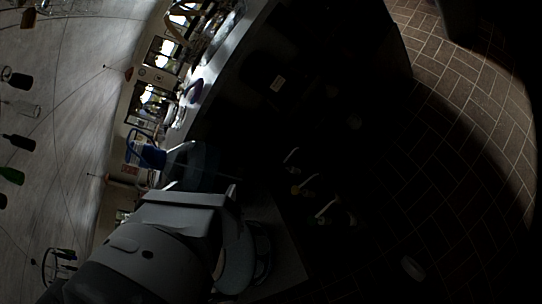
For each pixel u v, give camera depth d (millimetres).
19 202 955
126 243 84
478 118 364
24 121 896
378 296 616
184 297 80
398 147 896
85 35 1449
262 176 627
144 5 3008
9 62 394
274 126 927
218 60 599
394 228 808
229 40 570
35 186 1341
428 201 655
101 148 5339
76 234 3448
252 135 837
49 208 1815
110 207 7685
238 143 821
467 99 427
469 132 436
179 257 96
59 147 1971
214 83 555
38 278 1138
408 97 844
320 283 1111
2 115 526
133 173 8554
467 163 448
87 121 3085
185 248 105
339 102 913
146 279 72
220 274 422
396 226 801
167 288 75
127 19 2602
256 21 436
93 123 3590
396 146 910
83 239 4232
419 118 770
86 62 1920
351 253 606
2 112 516
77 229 3549
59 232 2243
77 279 55
